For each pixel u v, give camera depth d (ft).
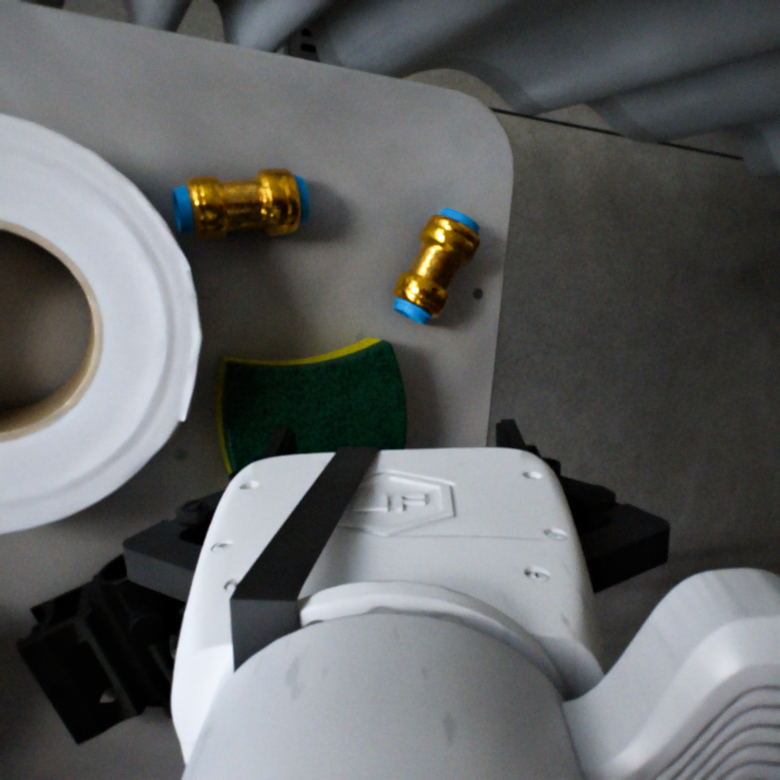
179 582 0.710
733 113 3.414
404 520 0.621
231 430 1.101
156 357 0.955
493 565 0.545
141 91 1.053
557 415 4.481
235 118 1.111
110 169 0.895
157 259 0.935
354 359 1.161
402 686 0.371
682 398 4.873
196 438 1.172
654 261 4.576
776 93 3.130
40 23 0.989
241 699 0.404
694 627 0.384
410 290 1.193
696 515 5.118
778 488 5.415
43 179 0.870
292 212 1.075
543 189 4.163
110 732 1.199
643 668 0.406
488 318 1.350
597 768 0.385
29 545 1.099
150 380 0.956
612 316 4.519
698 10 2.470
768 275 4.994
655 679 0.391
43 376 1.066
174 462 1.164
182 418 0.984
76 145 0.876
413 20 2.547
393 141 1.218
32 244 1.031
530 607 0.501
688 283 4.719
